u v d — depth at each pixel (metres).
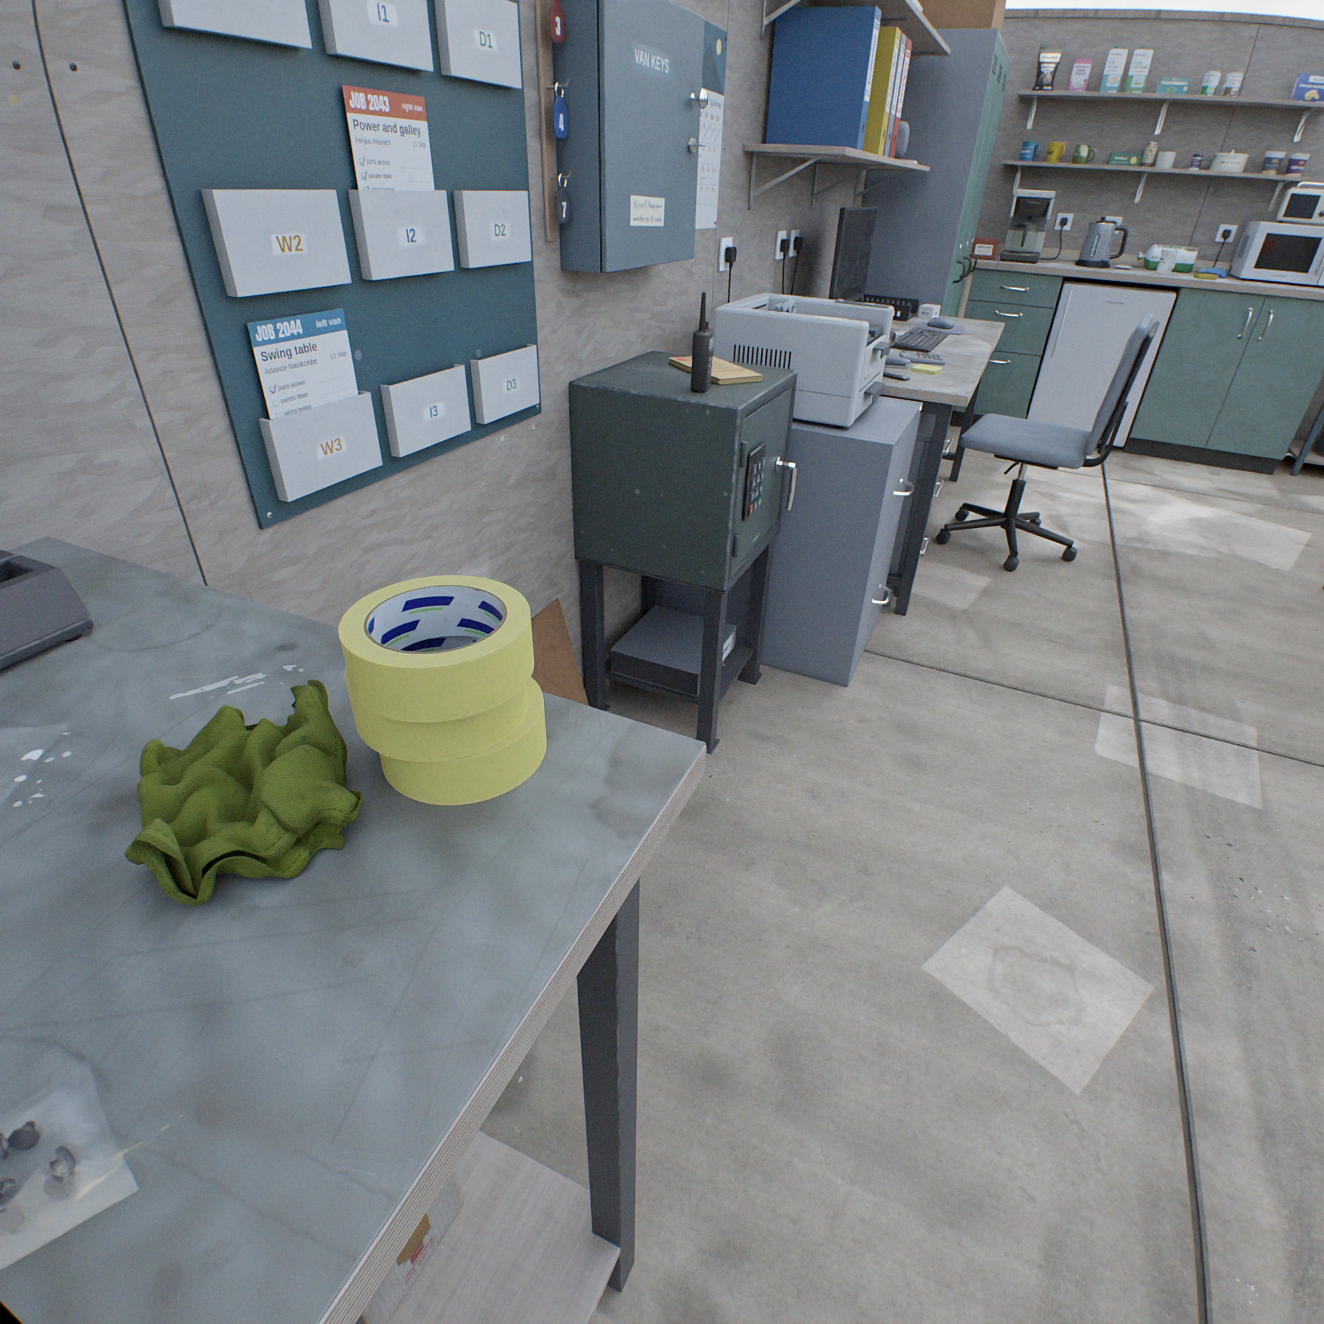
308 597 1.073
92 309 0.734
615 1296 0.961
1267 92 3.736
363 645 0.405
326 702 0.481
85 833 0.423
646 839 0.446
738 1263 0.997
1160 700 2.180
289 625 0.622
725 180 2.015
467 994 0.352
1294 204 3.721
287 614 0.637
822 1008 1.318
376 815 0.446
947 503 3.476
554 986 0.368
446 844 0.429
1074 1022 1.313
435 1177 0.300
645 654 1.935
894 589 2.581
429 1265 0.862
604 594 1.967
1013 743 1.980
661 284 1.827
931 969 1.394
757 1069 1.222
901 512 2.418
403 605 0.459
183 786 0.406
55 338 0.711
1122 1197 1.081
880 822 1.714
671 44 1.406
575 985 1.336
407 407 1.124
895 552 2.490
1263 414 3.922
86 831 0.424
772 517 1.865
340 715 0.525
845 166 3.037
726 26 1.801
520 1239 0.888
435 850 0.425
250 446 0.922
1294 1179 1.104
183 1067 0.316
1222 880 1.605
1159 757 1.955
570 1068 1.210
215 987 0.348
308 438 0.976
